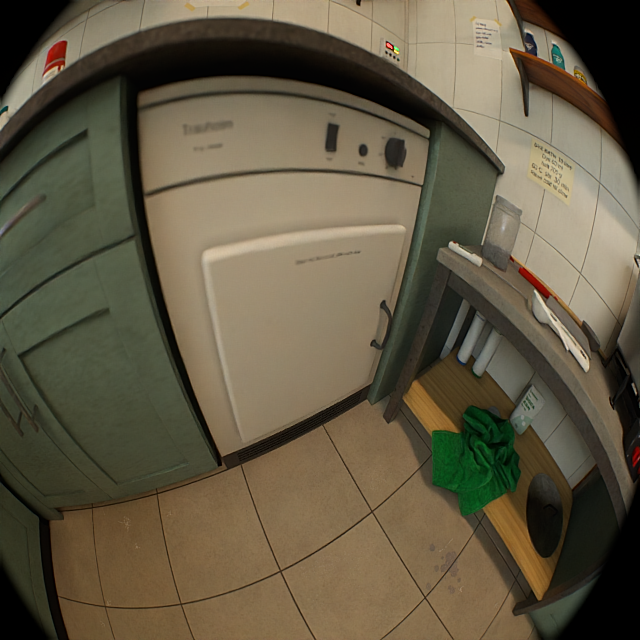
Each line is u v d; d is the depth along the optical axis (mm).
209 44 136
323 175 345
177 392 386
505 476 455
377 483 673
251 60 206
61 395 243
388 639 308
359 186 387
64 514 358
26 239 115
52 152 96
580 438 326
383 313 577
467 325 867
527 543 286
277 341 441
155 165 213
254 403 502
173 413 405
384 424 835
